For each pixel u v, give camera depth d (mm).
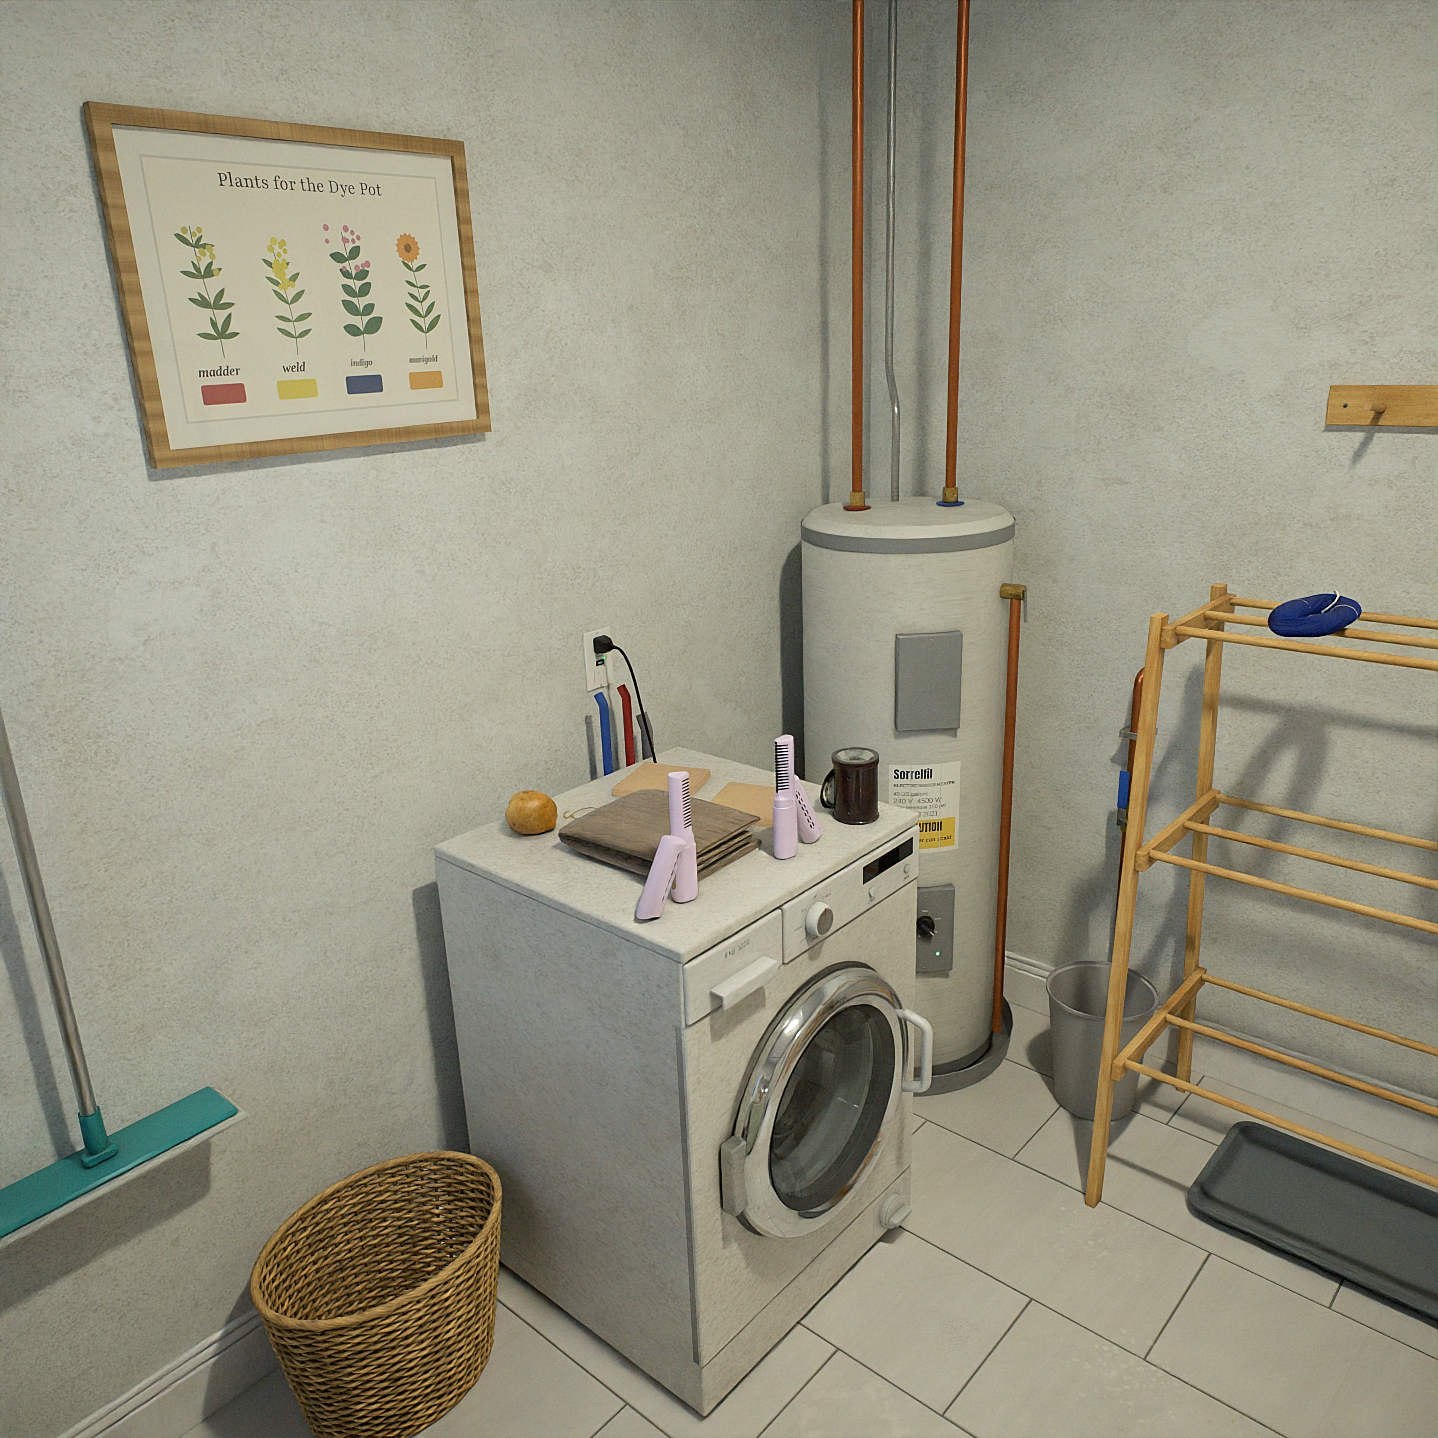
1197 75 2155
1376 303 2062
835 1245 2079
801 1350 1991
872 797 1964
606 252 2106
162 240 1528
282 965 1875
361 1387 1775
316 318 1705
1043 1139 2475
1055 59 2312
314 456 1757
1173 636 1982
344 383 1756
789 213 2455
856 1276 2140
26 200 1418
